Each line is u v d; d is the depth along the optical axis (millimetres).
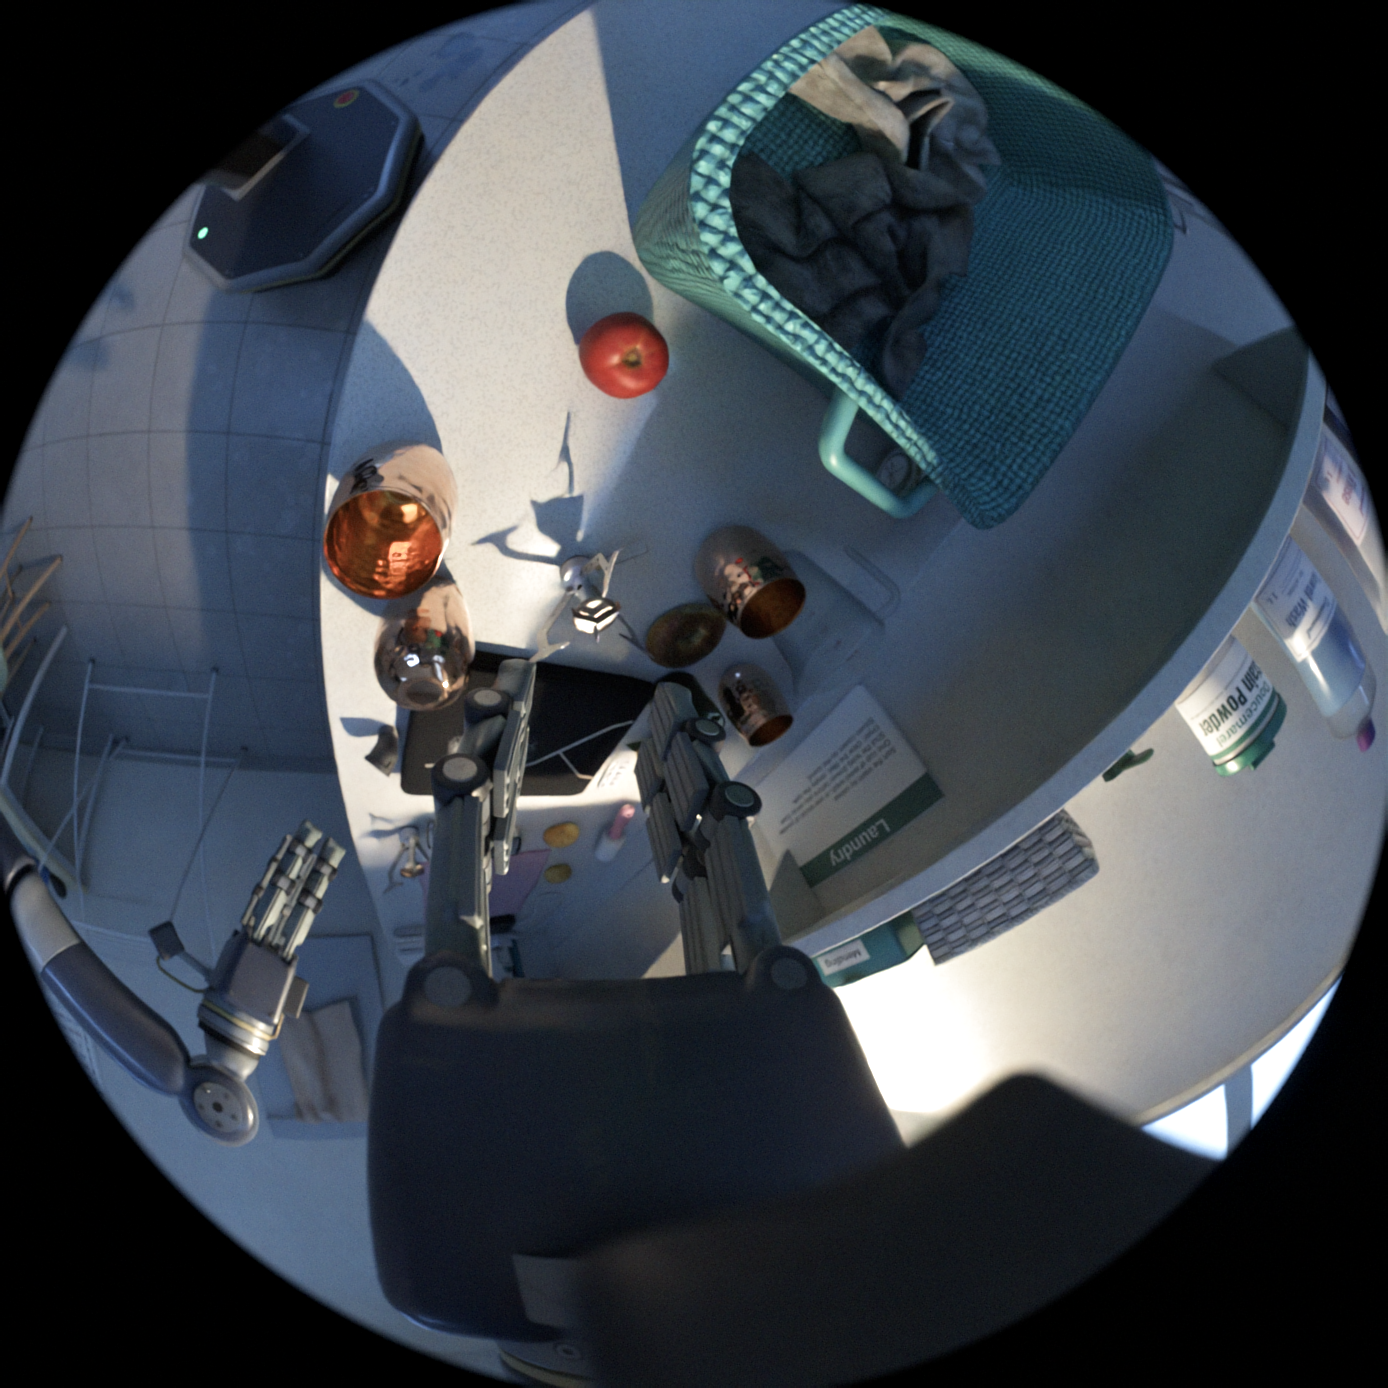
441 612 294
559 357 242
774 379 315
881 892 341
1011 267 198
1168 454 229
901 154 115
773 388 322
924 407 311
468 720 117
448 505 221
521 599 395
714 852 109
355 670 357
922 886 272
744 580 364
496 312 197
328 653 327
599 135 111
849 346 267
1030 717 394
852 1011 523
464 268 163
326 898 1116
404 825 588
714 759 133
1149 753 181
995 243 197
